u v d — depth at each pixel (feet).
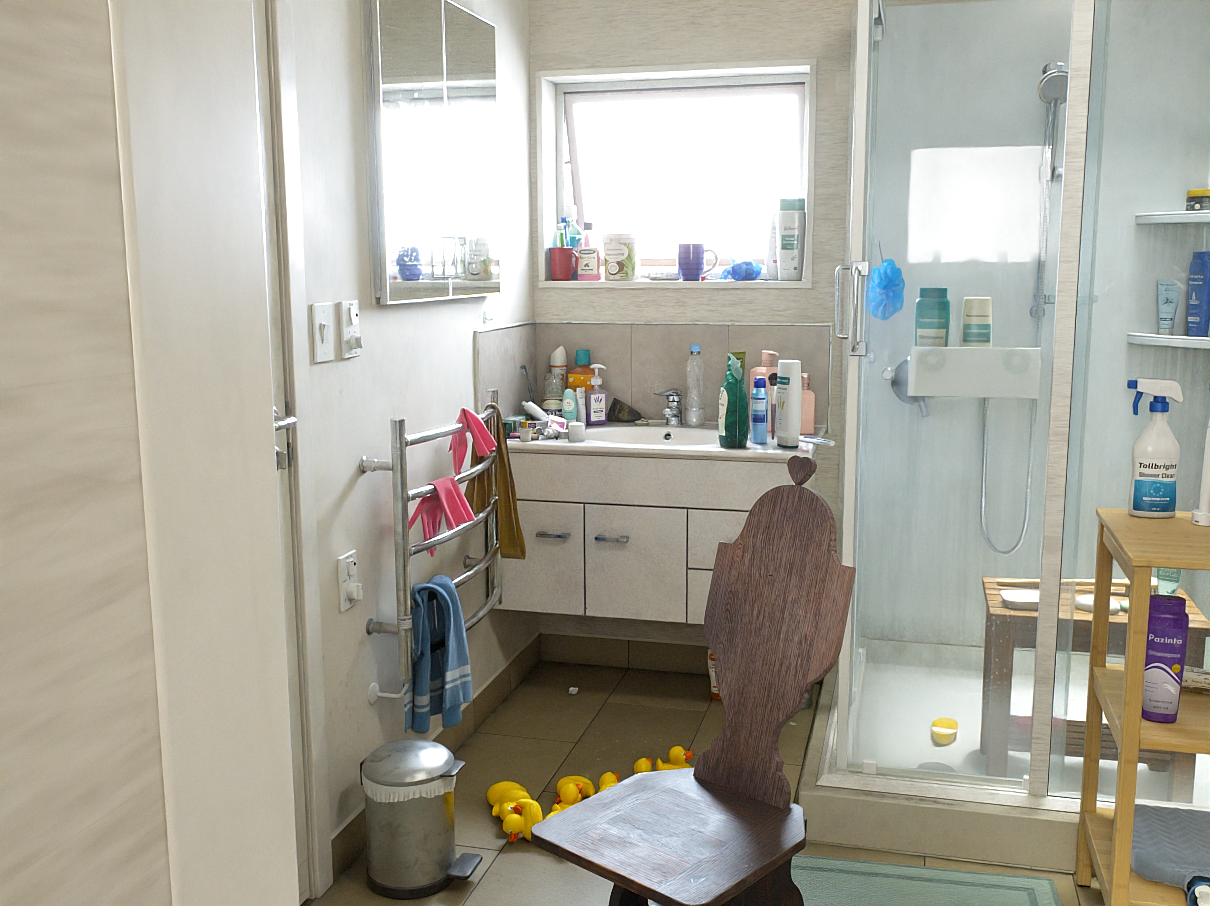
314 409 7.621
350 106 7.948
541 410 11.224
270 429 0.817
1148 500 7.271
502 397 11.010
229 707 0.779
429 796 7.759
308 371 7.449
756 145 11.769
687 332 11.510
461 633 8.811
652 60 11.210
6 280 0.580
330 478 7.866
